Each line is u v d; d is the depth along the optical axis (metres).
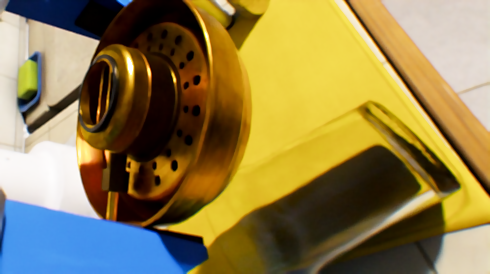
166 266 0.068
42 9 0.106
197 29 0.098
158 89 0.079
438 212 0.258
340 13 0.343
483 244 0.241
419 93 0.284
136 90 0.075
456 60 0.965
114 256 0.060
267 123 0.360
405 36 0.302
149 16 0.103
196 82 0.113
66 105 0.689
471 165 0.254
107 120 0.077
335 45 0.337
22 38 0.860
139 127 0.077
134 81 0.075
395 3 1.101
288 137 0.341
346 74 0.323
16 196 0.410
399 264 0.264
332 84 0.328
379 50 0.320
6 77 0.765
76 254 0.055
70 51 0.780
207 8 0.394
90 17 0.107
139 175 0.087
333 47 0.338
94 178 0.101
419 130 0.277
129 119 0.075
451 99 0.270
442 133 0.276
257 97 0.376
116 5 0.106
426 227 0.259
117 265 0.059
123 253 0.062
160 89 0.079
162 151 0.082
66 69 0.741
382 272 0.269
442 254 0.252
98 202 0.093
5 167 0.410
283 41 0.375
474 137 0.257
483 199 0.246
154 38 0.096
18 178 0.415
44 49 0.781
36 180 0.432
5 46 0.806
